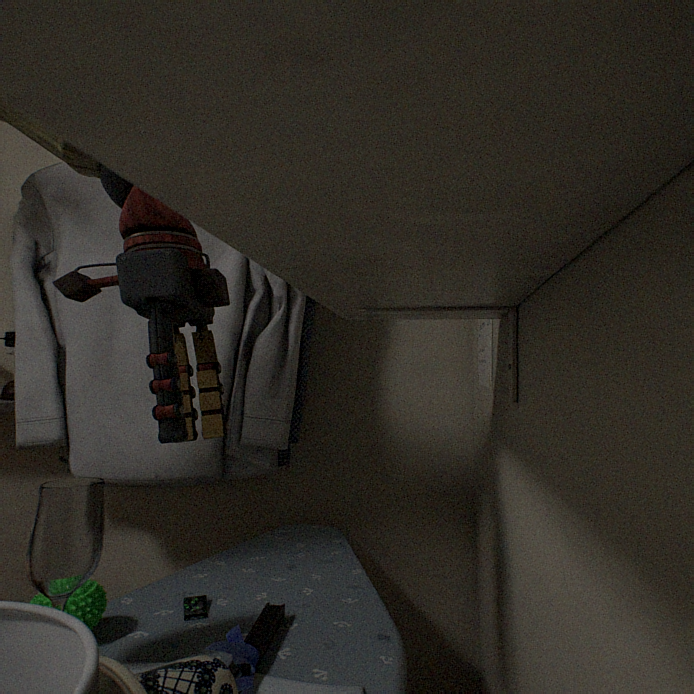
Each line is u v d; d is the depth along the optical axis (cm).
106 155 17.0
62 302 100.0
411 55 11.6
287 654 59.4
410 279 36.7
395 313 54.0
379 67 12.0
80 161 51.3
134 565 116.2
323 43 11.3
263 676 55.2
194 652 60.1
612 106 13.8
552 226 23.9
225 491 114.4
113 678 36.7
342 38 11.1
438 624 106.9
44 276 103.5
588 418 27.9
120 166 17.8
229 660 58.4
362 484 110.4
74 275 50.4
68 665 30.8
